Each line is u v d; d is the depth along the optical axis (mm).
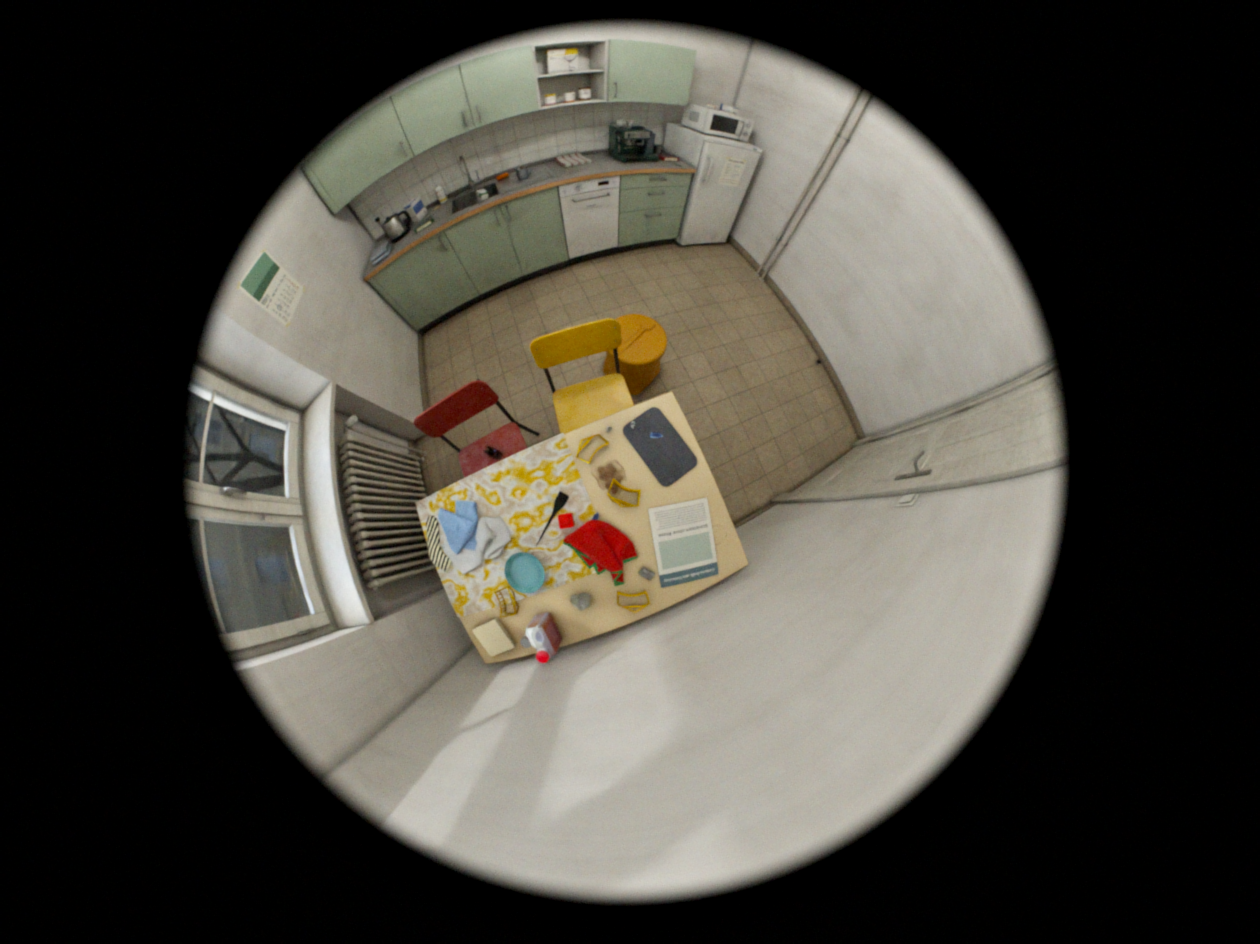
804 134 500
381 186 536
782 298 1942
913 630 207
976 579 139
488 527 844
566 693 548
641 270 1944
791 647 406
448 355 1757
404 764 169
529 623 734
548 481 893
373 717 290
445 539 839
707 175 1143
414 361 1594
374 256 839
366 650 468
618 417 938
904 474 735
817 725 187
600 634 894
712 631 631
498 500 875
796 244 1425
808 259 1420
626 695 482
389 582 888
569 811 148
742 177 1183
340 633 434
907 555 385
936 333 714
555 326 1817
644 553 868
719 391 1778
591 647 806
